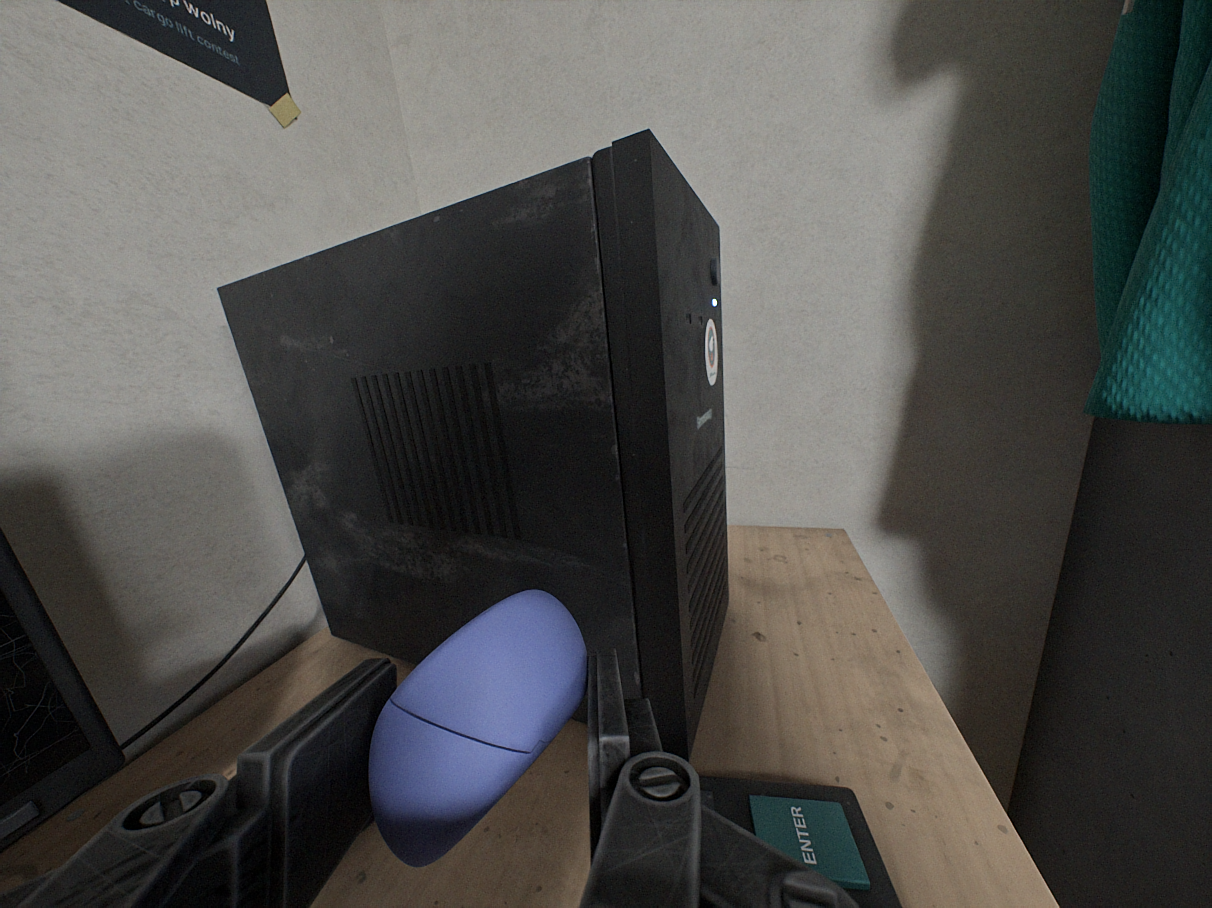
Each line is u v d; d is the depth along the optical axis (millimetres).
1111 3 380
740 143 499
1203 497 358
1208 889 359
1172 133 286
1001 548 535
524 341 229
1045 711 549
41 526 295
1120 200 324
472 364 249
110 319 328
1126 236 327
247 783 64
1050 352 464
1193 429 366
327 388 319
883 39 434
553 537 262
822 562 493
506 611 91
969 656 586
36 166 295
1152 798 407
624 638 260
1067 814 515
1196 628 366
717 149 508
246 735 333
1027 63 407
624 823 52
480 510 284
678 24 485
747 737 287
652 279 189
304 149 479
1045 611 539
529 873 223
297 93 472
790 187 496
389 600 368
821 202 491
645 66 507
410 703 79
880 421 537
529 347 229
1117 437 439
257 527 426
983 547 541
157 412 354
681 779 63
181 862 51
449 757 74
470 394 257
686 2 477
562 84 541
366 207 558
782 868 51
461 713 77
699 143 512
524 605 95
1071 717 506
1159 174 309
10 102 285
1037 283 451
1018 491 511
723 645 376
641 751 75
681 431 231
